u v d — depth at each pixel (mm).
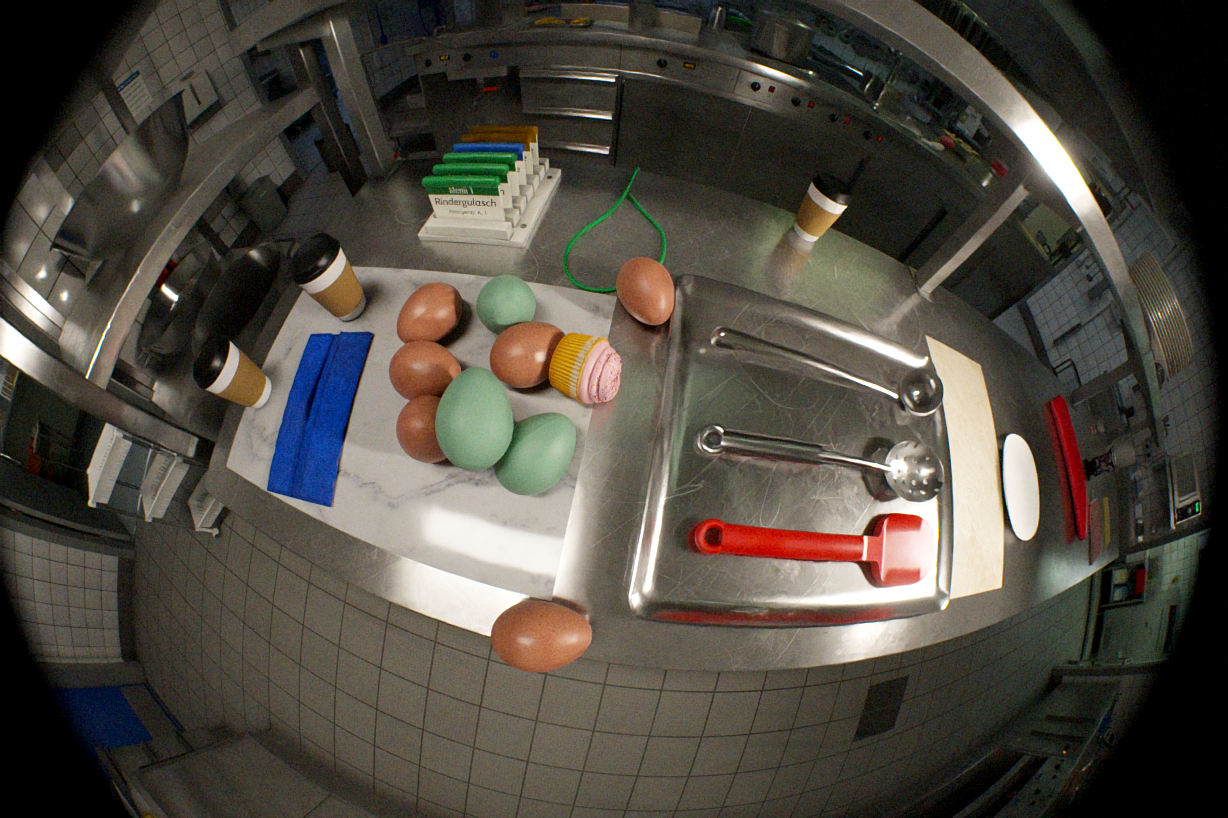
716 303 388
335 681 834
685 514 302
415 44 875
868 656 249
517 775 780
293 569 977
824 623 250
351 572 262
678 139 1315
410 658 924
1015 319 1935
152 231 156
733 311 385
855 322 403
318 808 381
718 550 279
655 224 429
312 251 268
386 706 832
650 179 477
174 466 636
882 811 521
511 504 299
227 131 260
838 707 882
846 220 1405
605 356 289
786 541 274
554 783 776
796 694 923
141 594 658
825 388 357
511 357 289
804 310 378
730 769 804
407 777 710
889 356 383
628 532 296
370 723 789
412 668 910
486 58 988
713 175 1457
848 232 1467
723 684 952
